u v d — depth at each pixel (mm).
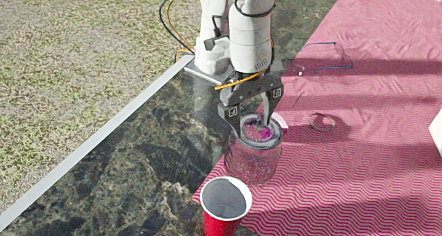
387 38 1434
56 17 2619
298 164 947
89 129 1955
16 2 2687
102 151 902
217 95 1092
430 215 888
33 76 2179
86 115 2020
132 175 865
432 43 1450
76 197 809
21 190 1665
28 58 2283
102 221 778
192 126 995
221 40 747
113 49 2447
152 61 2410
